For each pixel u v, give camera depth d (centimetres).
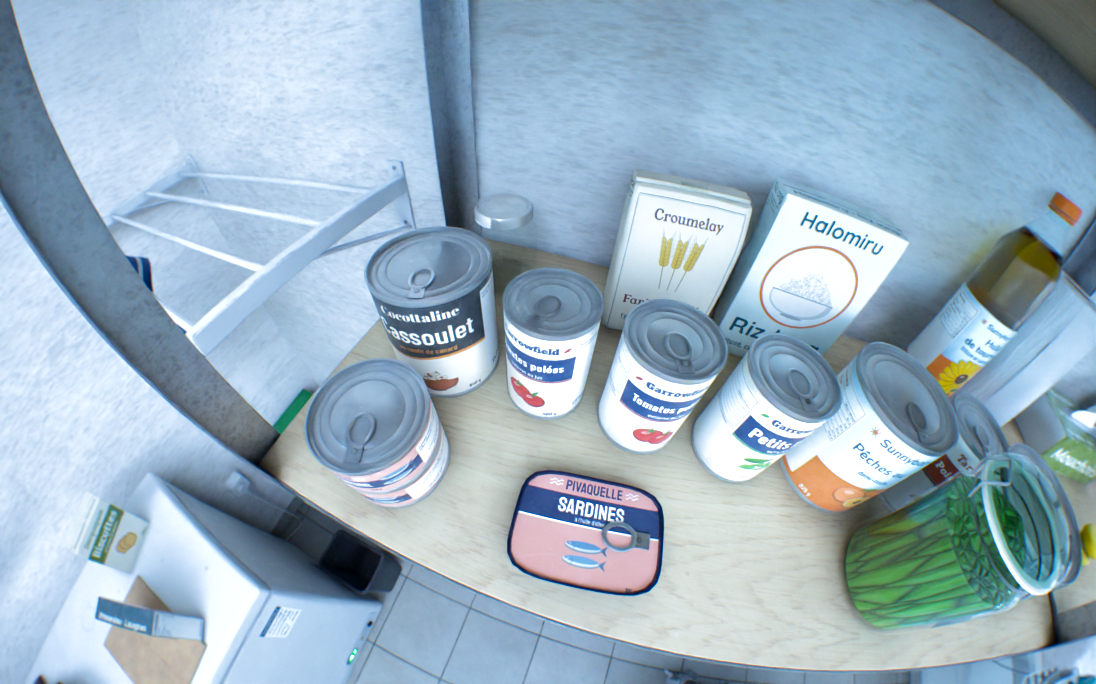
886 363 20.2
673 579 20.4
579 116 34.6
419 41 33.0
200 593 45.7
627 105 32.2
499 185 43.9
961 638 12.8
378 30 32.8
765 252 26.7
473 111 37.7
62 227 8.0
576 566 19.3
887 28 17.6
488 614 114.1
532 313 22.9
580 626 18.3
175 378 16.0
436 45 30.9
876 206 28.6
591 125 34.9
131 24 34.3
